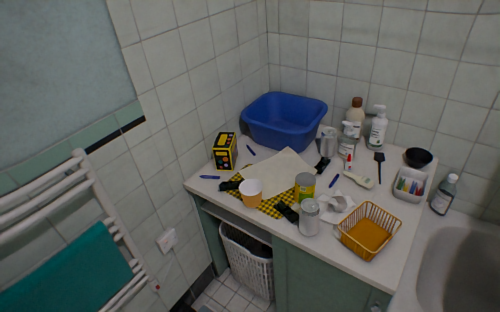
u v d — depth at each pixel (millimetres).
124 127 920
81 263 833
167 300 1399
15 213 659
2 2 614
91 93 806
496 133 1069
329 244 948
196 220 1397
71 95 761
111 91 855
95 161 872
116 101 879
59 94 734
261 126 1267
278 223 1025
